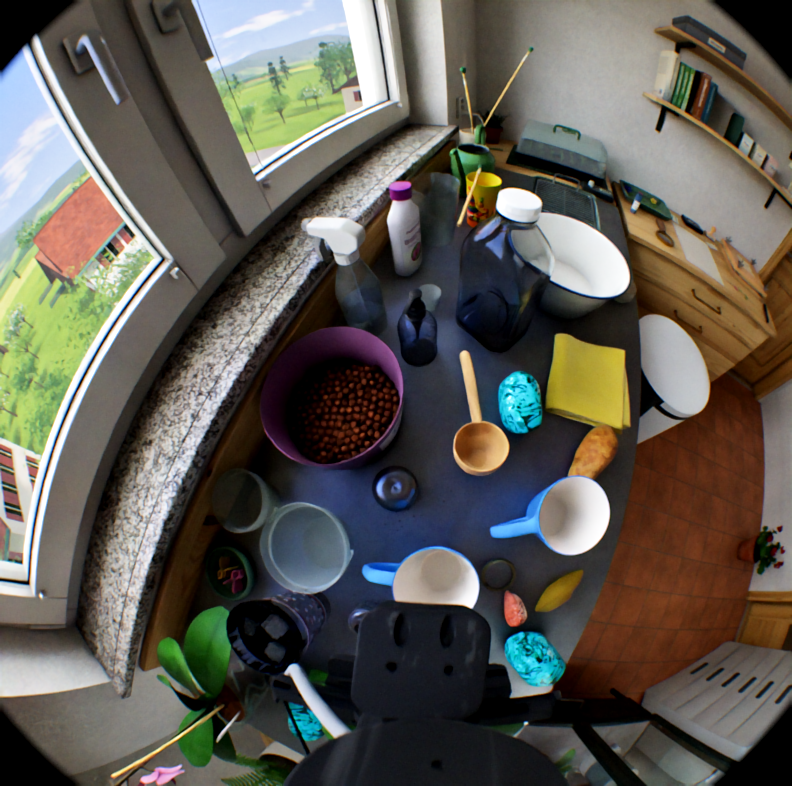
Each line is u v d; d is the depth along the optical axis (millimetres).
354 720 97
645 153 604
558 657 226
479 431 405
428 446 422
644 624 745
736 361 686
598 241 452
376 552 367
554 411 410
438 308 523
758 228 408
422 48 428
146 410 338
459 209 657
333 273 475
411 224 459
